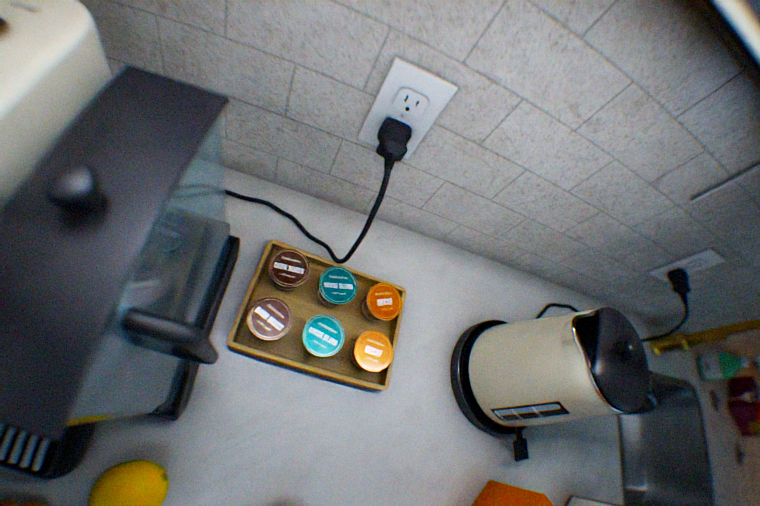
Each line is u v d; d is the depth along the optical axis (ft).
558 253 1.776
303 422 1.205
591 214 1.428
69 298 0.393
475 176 1.341
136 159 0.509
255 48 0.941
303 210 1.581
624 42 0.751
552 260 1.854
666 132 0.964
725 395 2.641
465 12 0.776
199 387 1.110
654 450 2.537
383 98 1.048
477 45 0.853
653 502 2.323
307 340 1.181
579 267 1.878
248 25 0.873
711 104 0.830
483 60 0.890
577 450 1.654
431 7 0.778
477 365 1.420
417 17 0.808
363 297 1.501
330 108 1.131
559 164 1.199
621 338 1.042
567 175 1.242
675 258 1.618
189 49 0.953
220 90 1.100
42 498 0.769
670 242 1.500
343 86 1.042
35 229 0.402
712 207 1.218
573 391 1.022
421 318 1.601
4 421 0.305
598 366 0.962
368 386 1.282
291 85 1.059
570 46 0.799
